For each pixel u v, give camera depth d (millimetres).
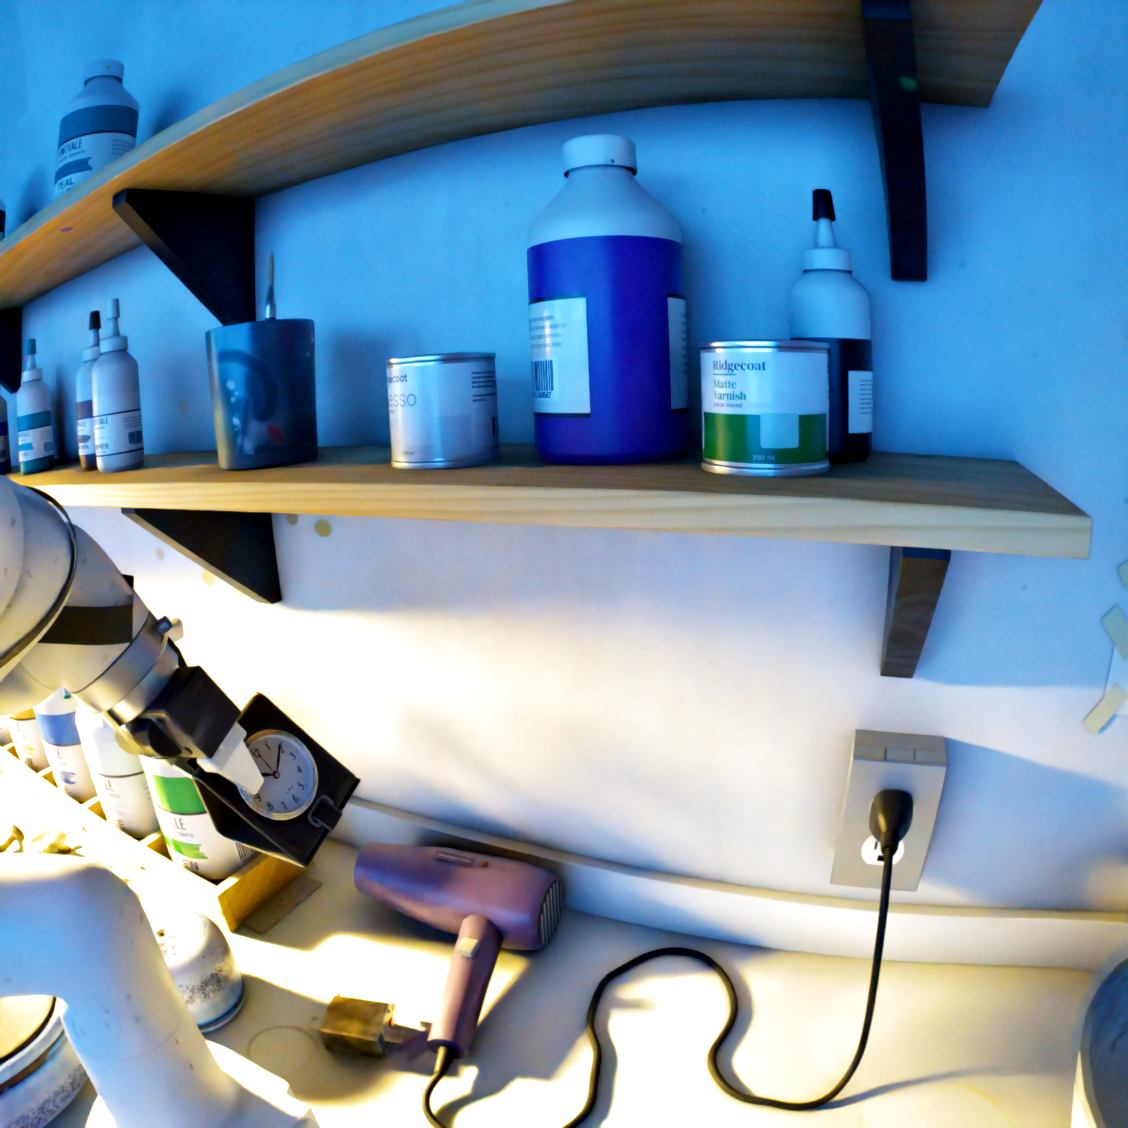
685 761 600
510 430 595
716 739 584
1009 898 500
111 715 388
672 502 347
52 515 298
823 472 385
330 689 752
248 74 621
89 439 660
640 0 297
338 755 773
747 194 473
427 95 435
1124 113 337
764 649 550
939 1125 364
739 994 539
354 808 761
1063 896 476
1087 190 362
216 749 402
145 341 764
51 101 786
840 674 529
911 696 509
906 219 386
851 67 359
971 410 446
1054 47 344
